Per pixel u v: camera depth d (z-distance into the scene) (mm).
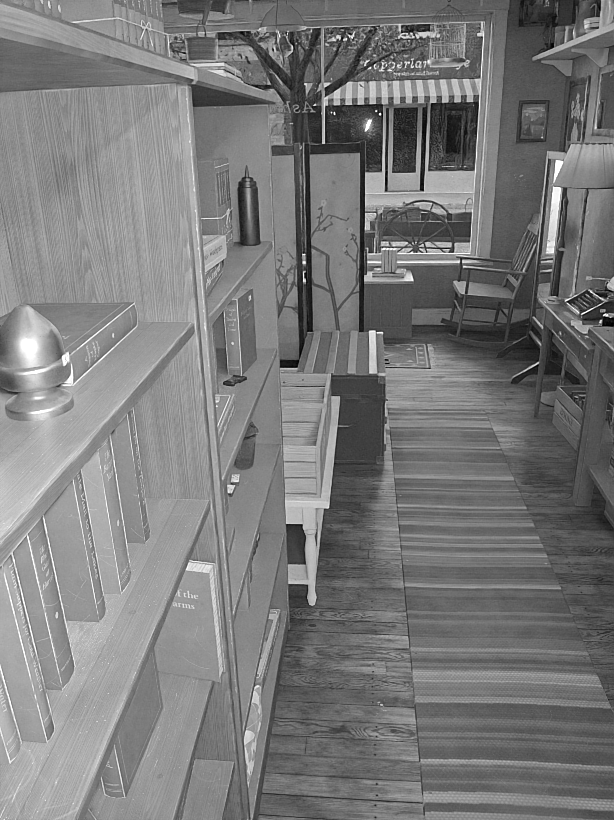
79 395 767
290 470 2330
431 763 1923
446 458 3701
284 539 2317
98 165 973
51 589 745
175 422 1127
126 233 1009
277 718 2097
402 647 2372
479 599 2593
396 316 5760
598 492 3324
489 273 5981
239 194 1805
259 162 1840
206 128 1817
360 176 4349
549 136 5495
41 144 969
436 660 2302
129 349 926
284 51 5110
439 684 2201
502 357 5274
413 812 1788
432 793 1834
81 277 1043
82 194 992
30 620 739
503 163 5612
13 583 636
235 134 1817
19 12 464
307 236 4339
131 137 954
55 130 959
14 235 1026
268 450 2129
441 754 1950
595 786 1833
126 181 979
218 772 1410
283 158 4159
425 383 4795
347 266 4544
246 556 1603
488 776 1877
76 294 1054
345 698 2165
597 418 3026
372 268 6062
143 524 1047
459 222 7488
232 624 1374
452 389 4673
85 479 870
